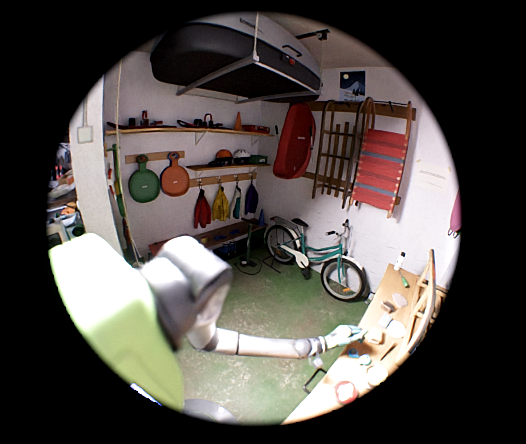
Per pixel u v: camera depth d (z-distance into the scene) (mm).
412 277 916
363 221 1694
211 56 665
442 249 1129
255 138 2432
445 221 1085
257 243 2803
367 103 1098
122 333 110
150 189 1611
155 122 1349
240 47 654
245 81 1046
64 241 629
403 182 1322
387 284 878
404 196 1341
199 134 1883
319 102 1688
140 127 1245
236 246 2685
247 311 1634
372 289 1723
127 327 116
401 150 1073
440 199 1093
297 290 1928
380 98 1255
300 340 545
